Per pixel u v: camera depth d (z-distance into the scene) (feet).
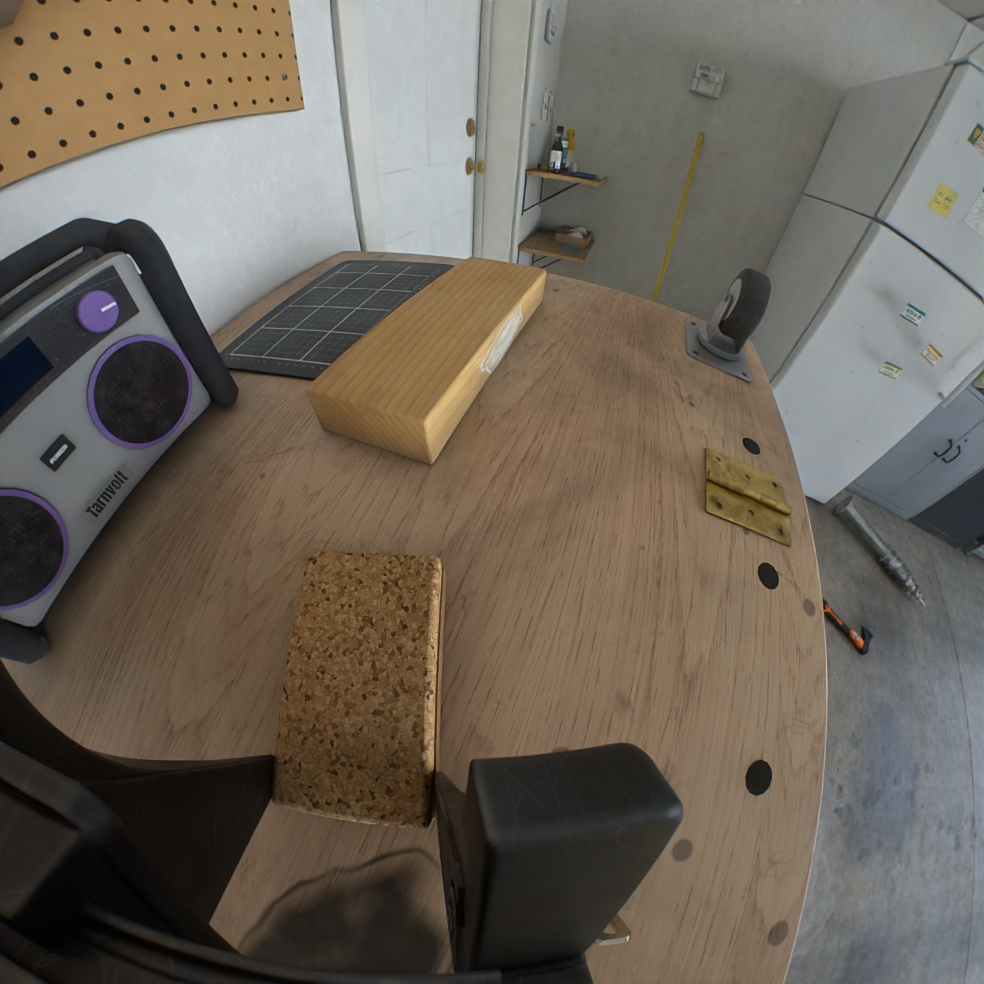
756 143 2.551
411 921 0.260
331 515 0.600
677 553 0.600
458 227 3.371
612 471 0.697
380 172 1.881
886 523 4.413
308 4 0.470
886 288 1.892
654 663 0.488
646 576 0.572
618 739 0.423
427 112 1.899
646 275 4.864
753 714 0.433
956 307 1.532
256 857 0.277
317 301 1.063
